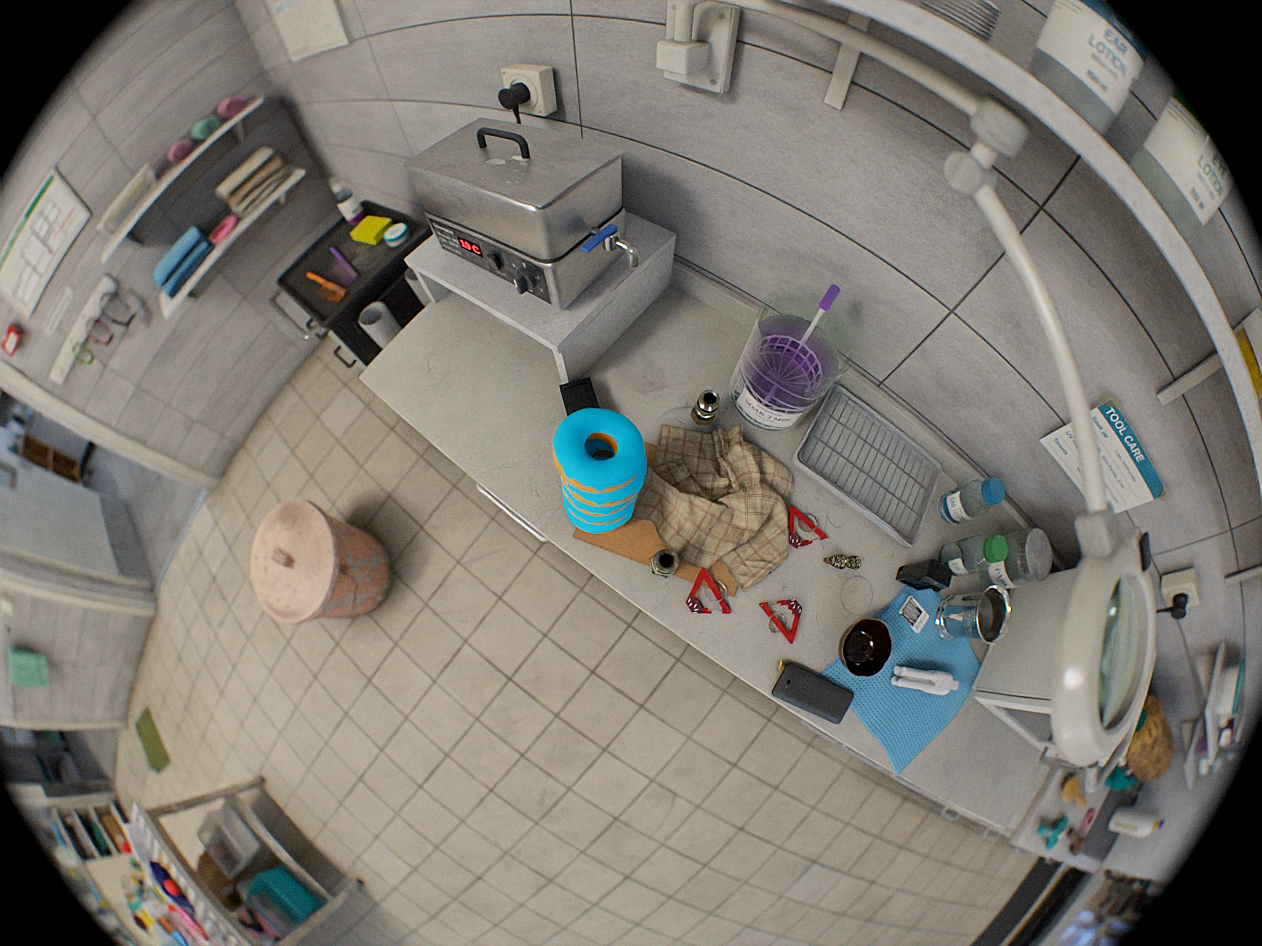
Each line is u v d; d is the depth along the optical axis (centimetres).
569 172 38.1
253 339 138.9
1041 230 22.1
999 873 84.1
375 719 126.6
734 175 45.1
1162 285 11.7
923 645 51.8
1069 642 13.5
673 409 63.6
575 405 61.6
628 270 56.6
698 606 54.5
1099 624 12.2
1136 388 21.6
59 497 84.6
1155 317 14.6
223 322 119.2
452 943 93.1
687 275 66.1
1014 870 81.6
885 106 24.6
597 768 122.9
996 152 13.2
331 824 110.1
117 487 157.0
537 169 38.5
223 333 122.1
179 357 106.1
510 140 41.1
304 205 120.5
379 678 131.5
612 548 57.3
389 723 126.4
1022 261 15.5
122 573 116.0
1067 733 11.6
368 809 114.3
